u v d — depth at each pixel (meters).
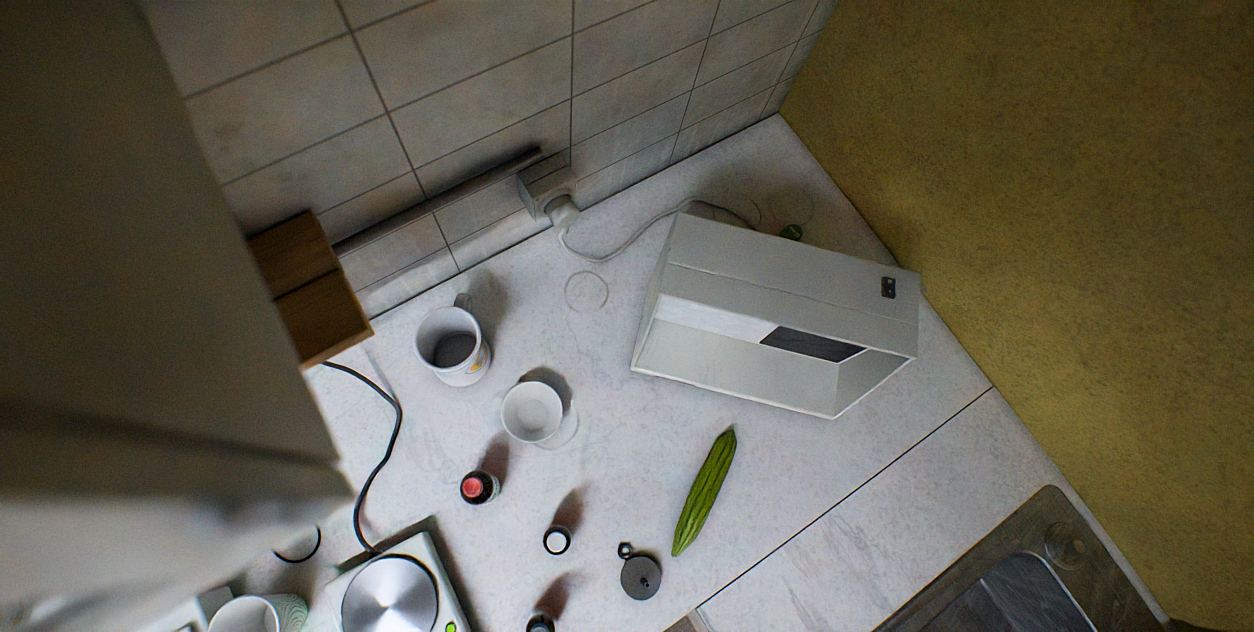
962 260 0.858
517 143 0.691
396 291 0.845
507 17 0.510
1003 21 0.638
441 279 0.894
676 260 0.692
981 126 0.726
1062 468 0.880
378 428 0.821
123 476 0.124
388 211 0.664
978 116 0.723
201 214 0.257
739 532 0.817
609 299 0.913
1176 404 0.674
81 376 0.125
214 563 0.211
